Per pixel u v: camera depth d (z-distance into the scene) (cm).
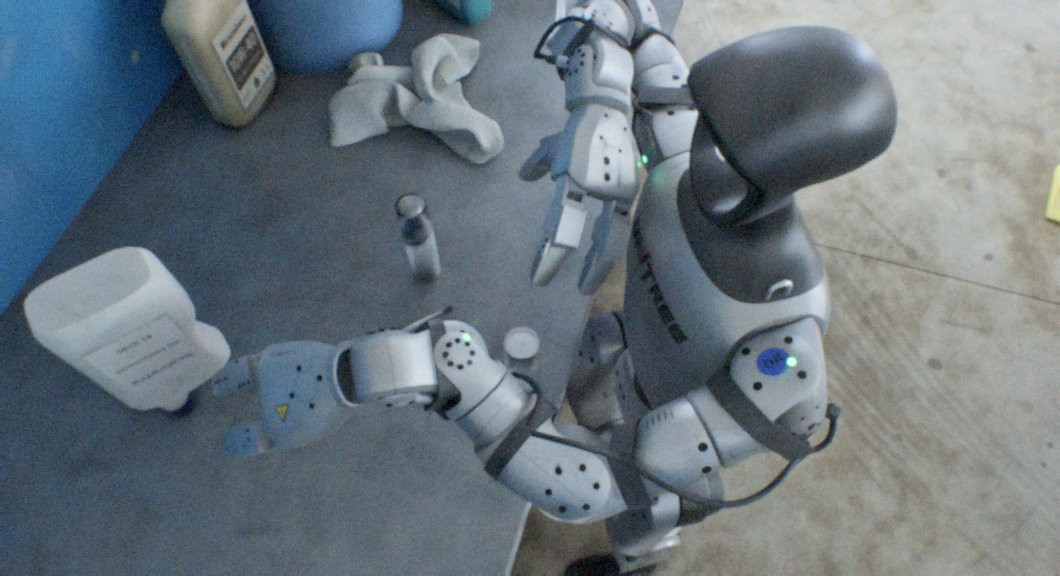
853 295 190.2
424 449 78.2
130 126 96.7
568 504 57.0
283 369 58.2
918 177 209.4
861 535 161.0
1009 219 203.1
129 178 94.3
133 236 90.1
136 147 96.7
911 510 163.9
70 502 74.7
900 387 178.1
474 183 95.2
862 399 176.4
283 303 86.2
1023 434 173.1
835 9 242.5
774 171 46.7
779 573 156.8
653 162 71.0
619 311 107.0
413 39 107.6
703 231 62.0
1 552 72.2
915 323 186.7
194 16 83.4
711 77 47.6
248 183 94.4
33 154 83.2
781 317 59.2
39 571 71.5
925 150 214.3
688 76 49.6
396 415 79.9
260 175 95.0
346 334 84.4
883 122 46.9
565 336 85.0
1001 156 213.9
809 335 58.5
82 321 58.7
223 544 73.1
